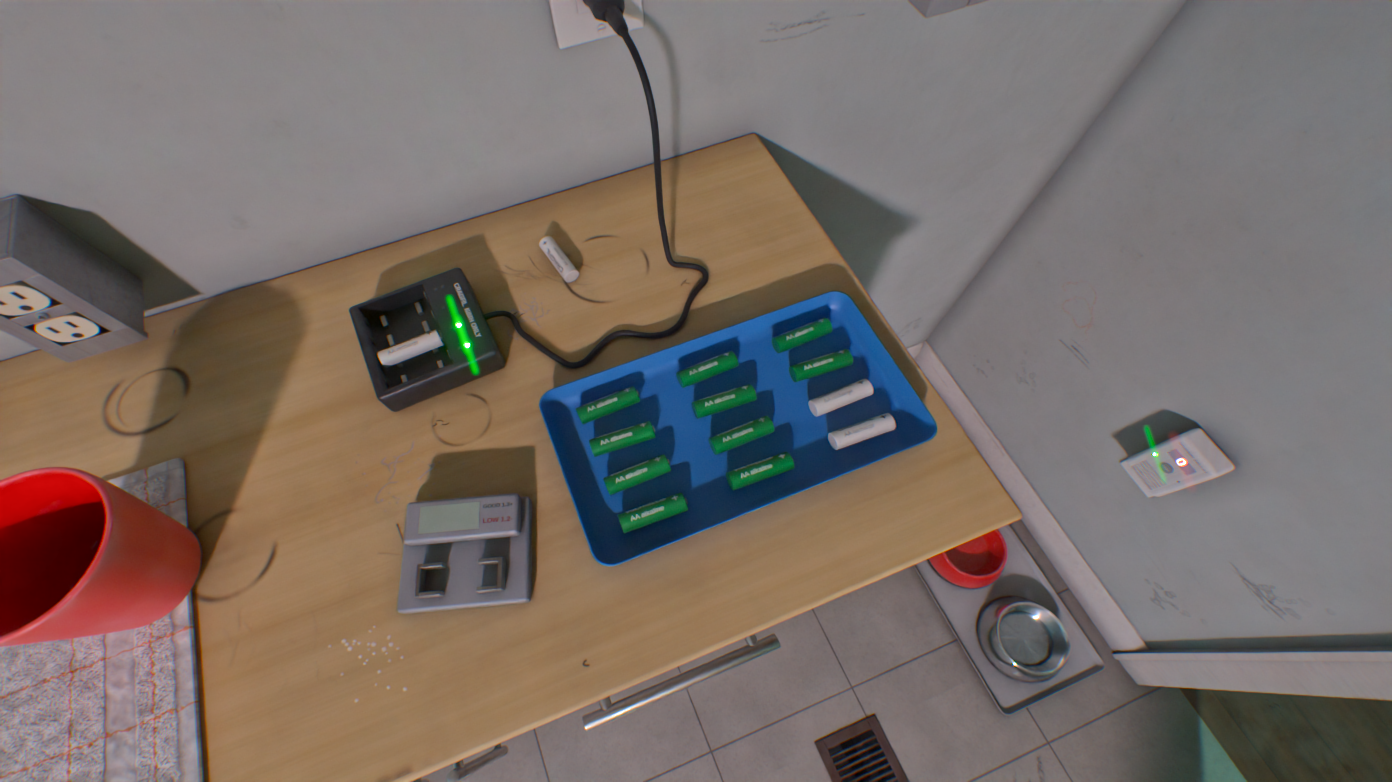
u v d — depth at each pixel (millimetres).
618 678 389
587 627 403
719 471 448
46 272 399
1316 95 611
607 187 580
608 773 1123
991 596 1243
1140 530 1031
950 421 462
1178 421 888
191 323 522
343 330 514
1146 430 945
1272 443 776
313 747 376
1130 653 1141
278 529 439
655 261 538
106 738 377
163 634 404
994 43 628
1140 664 1133
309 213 499
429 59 427
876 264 974
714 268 533
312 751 375
